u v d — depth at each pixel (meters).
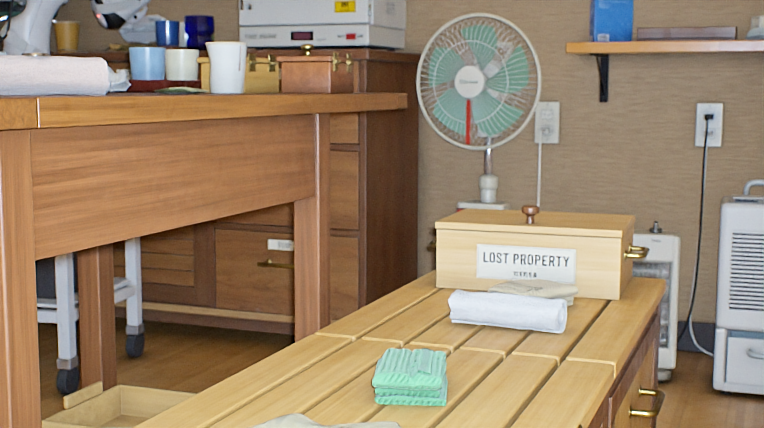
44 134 0.976
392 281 2.944
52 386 2.527
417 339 1.258
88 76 1.170
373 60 2.730
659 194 2.870
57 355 2.819
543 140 2.965
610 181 2.915
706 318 2.861
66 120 0.958
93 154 1.047
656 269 2.614
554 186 2.976
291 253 2.822
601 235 1.488
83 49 3.520
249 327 2.921
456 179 3.082
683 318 2.884
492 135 2.785
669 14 2.805
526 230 1.524
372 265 2.790
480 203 2.788
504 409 0.985
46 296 2.509
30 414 0.967
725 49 2.566
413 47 3.085
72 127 1.014
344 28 2.749
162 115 1.107
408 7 3.076
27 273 0.954
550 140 2.957
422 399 0.996
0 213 0.919
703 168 2.725
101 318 1.734
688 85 2.808
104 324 1.743
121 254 3.043
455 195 3.089
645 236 2.561
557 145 2.959
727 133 2.785
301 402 1.005
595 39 2.760
